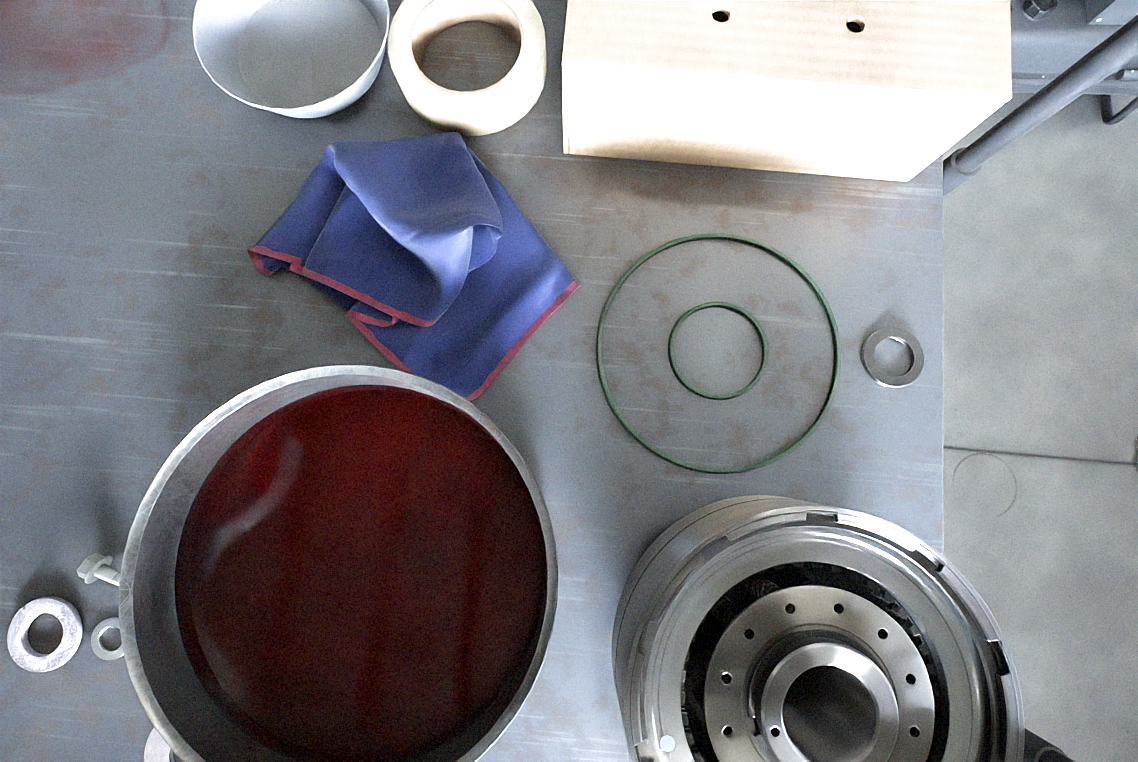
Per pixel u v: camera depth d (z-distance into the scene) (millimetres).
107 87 367
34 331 345
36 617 323
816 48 277
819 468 334
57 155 361
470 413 290
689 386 338
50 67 369
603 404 339
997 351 1218
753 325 346
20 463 335
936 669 245
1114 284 1238
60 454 335
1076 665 1132
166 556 300
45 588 325
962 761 235
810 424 338
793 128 313
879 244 353
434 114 346
